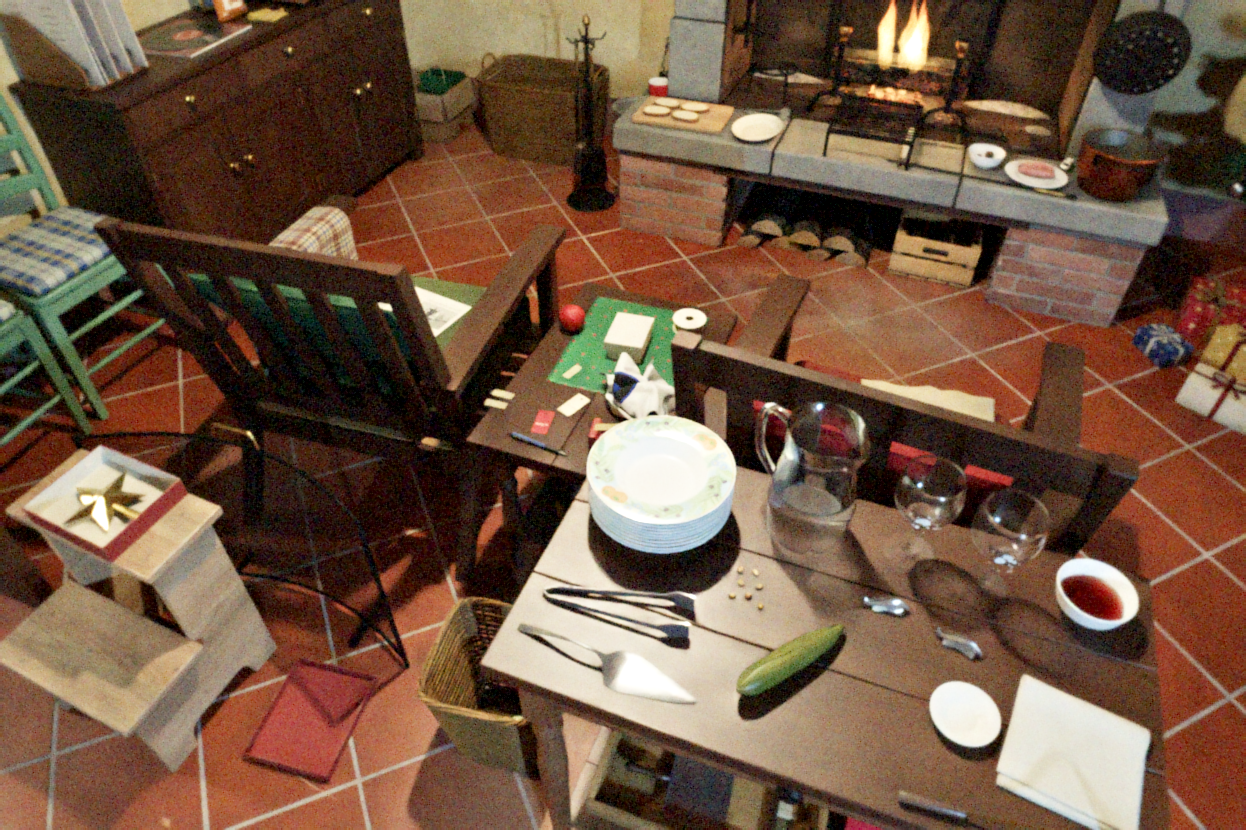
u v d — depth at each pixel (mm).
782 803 1414
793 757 913
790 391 1231
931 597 1071
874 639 1025
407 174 3690
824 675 989
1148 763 899
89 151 2471
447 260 3144
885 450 1253
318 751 1706
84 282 2293
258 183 2887
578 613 1057
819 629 1011
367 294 1469
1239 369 2539
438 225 3344
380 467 2328
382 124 3472
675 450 1173
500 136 3917
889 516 1175
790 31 3291
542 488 2079
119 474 1619
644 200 3194
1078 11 2862
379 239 3266
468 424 1837
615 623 1046
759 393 1260
